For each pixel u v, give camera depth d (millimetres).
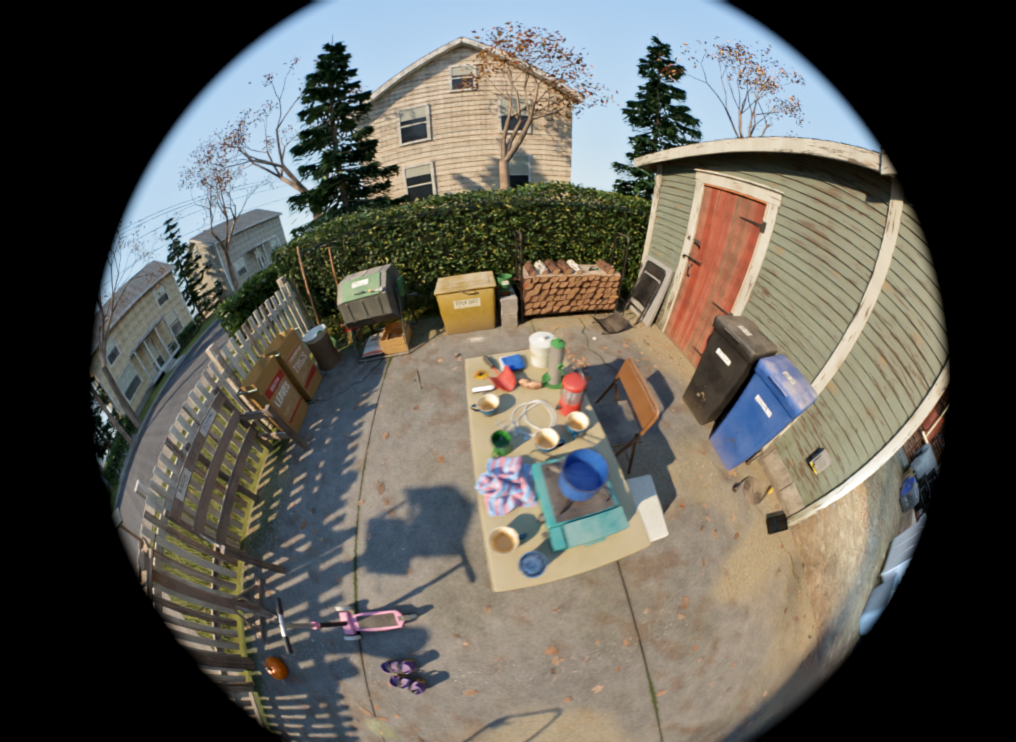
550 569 664
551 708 479
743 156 870
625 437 1324
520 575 652
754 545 995
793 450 1101
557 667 708
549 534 702
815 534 767
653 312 2818
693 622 753
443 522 1391
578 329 2899
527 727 364
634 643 757
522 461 934
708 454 1640
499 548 713
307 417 1955
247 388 1251
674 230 2187
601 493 754
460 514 1438
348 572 1039
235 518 978
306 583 877
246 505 1092
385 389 2239
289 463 1558
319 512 1307
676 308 2539
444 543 1290
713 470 1530
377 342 2650
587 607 986
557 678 649
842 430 624
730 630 593
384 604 937
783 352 1205
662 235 2415
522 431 1066
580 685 594
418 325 3045
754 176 893
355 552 1155
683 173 1660
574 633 870
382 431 1889
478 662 735
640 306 3063
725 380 1463
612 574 1120
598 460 763
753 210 1085
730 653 448
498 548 710
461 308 2624
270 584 735
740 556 979
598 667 676
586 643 812
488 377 1264
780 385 931
